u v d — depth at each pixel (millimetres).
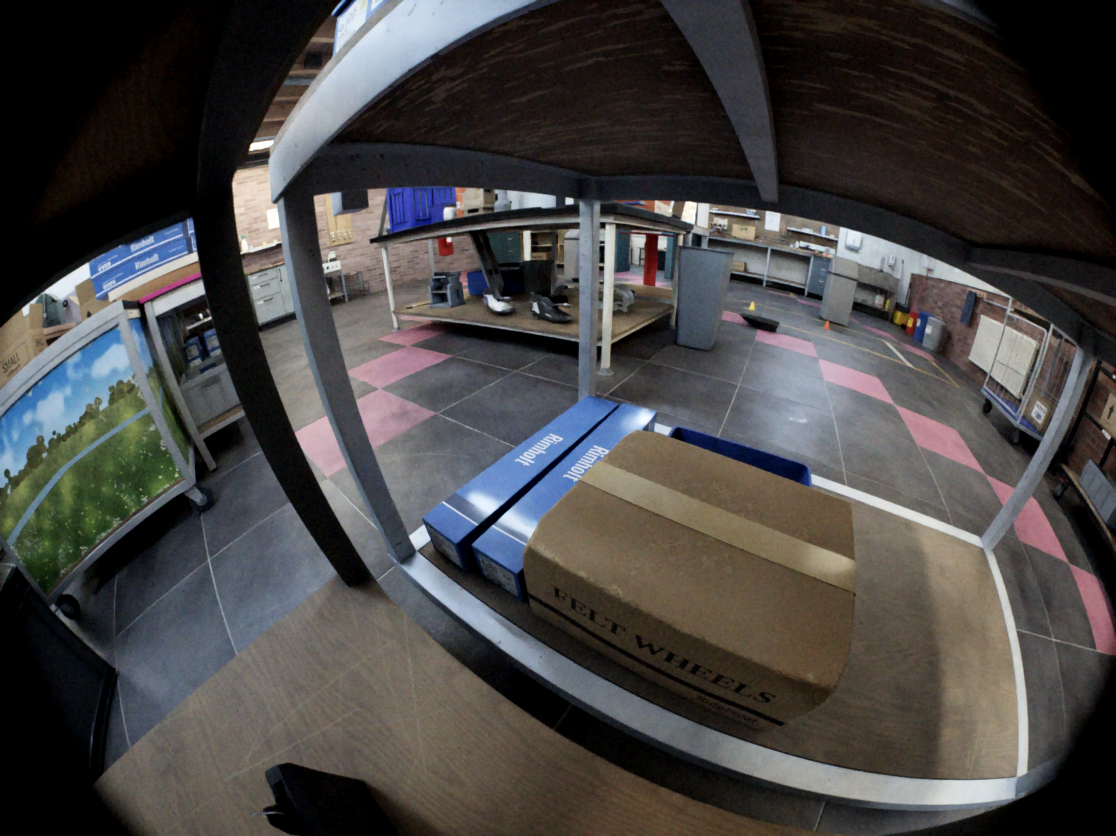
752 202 490
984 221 150
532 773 215
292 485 286
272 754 167
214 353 1106
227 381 962
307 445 1109
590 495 395
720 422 1239
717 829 152
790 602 259
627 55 132
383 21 67
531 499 524
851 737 225
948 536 452
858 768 186
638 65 145
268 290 3291
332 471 981
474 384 1530
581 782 208
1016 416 991
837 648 209
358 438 377
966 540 426
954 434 1168
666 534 342
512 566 417
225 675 220
